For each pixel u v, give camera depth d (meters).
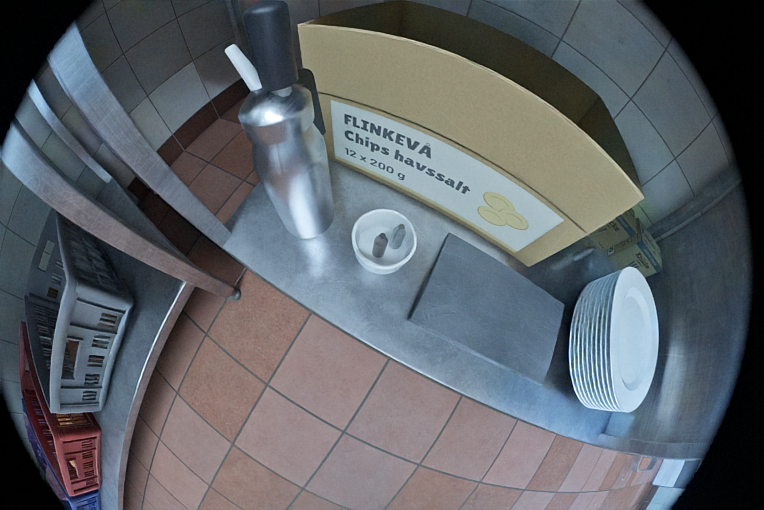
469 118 0.200
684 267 0.187
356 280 0.338
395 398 0.469
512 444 0.431
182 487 0.328
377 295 0.333
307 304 0.324
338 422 0.446
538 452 0.418
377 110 0.255
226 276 0.527
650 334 0.221
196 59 0.431
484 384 0.300
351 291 0.333
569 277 0.360
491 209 0.304
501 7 0.206
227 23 0.405
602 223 0.188
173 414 0.406
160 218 0.567
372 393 0.470
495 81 0.147
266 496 0.366
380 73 0.199
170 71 0.381
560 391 0.295
